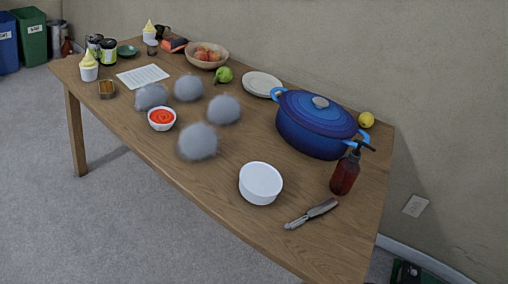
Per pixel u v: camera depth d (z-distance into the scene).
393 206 1.042
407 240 0.994
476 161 0.796
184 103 1.056
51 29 2.574
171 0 1.781
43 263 0.915
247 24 1.433
